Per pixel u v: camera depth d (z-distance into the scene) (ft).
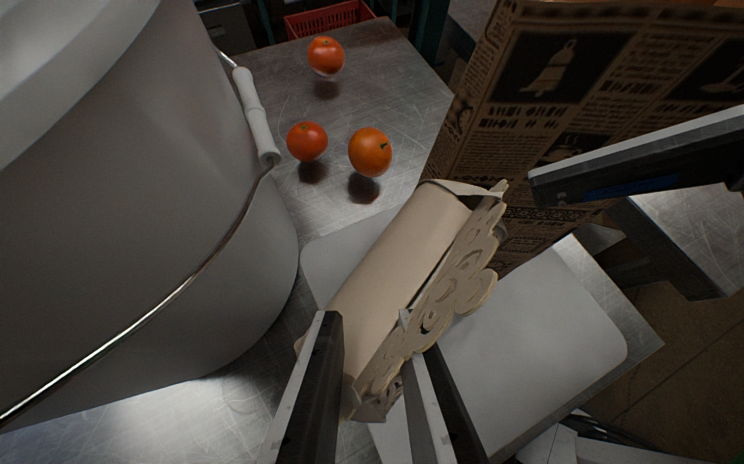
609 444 0.267
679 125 0.251
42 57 0.170
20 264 0.222
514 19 0.280
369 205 1.184
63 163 0.219
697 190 1.280
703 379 3.665
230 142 0.452
